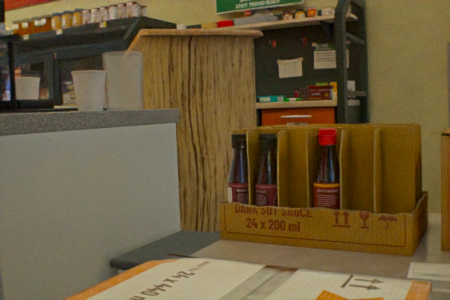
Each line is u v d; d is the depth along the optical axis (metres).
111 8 3.269
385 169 0.883
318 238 0.886
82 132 1.081
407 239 0.814
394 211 0.880
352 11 2.894
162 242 1.263
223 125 1.700
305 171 0.952
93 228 1.108
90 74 1.134
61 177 1.025
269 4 3.112
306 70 3.045
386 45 2.853
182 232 1.362
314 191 0.900
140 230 1.259
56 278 1.007
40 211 0.974
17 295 0.919
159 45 1.628
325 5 2.999
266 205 0.936
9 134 0.910
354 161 0.908
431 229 0.984
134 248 1.236
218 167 1.702
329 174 0.879
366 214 0.844
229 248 0.913
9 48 0.995
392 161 0.877
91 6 3.825
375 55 2.886
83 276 1.076
